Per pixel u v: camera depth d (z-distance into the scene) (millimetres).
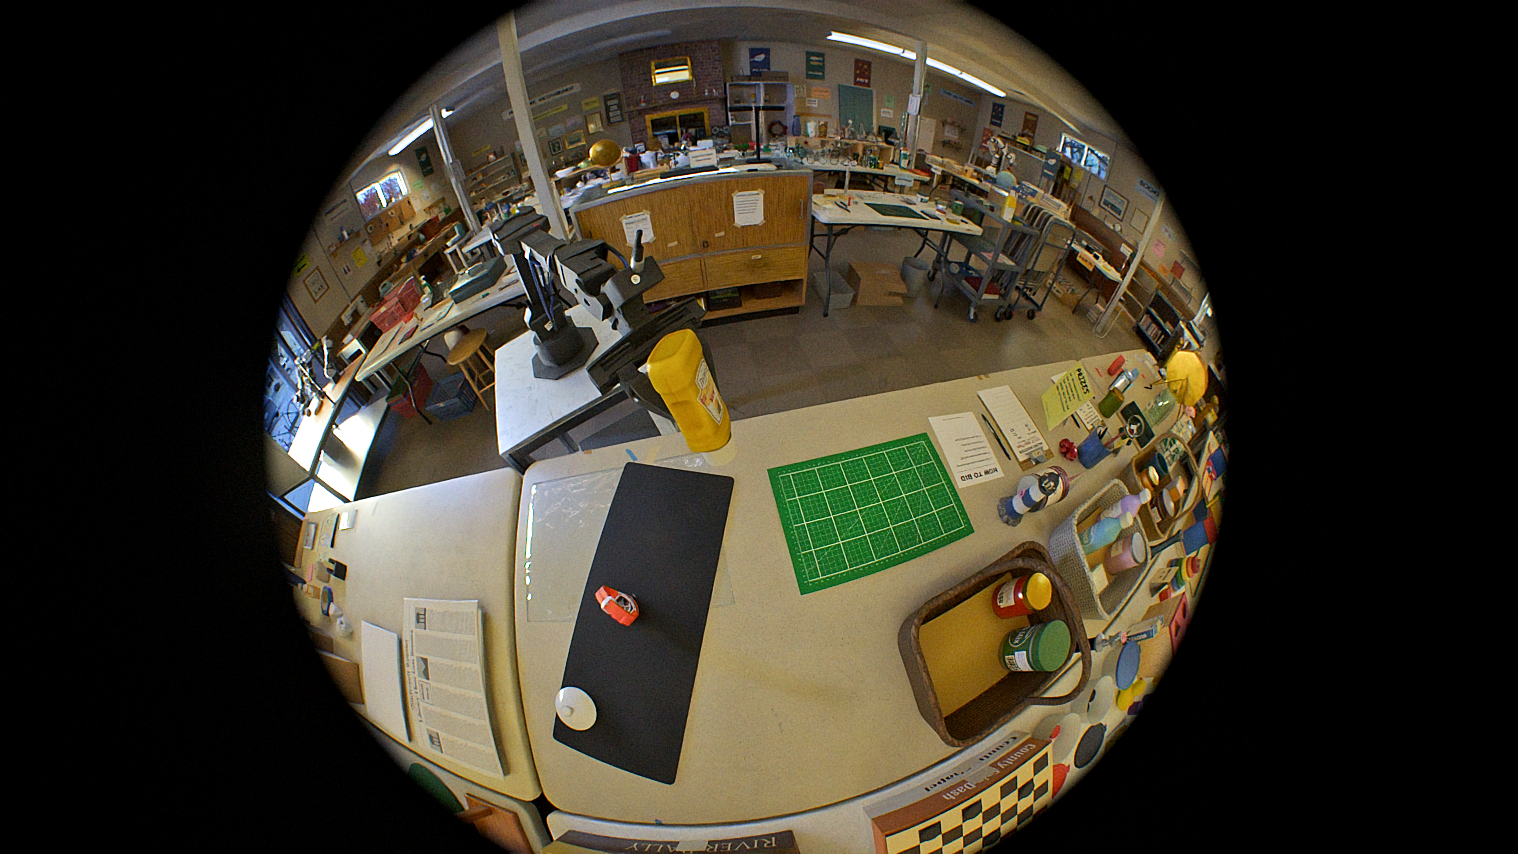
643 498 588
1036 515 508
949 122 3815
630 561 519
